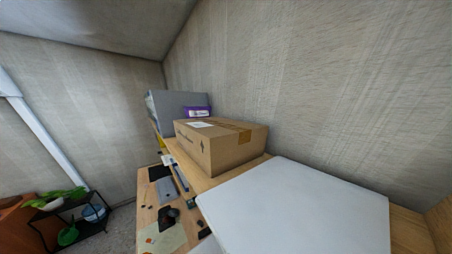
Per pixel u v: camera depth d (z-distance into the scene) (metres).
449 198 0.159
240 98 0.463
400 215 0.184
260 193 0.211
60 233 1.069
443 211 0.157
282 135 0.358
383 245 0.135
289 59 0.290
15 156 0.960
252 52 0.368
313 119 0.282
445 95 0.155
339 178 0.270
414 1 0.155
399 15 0.166
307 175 0.265
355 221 0.162
